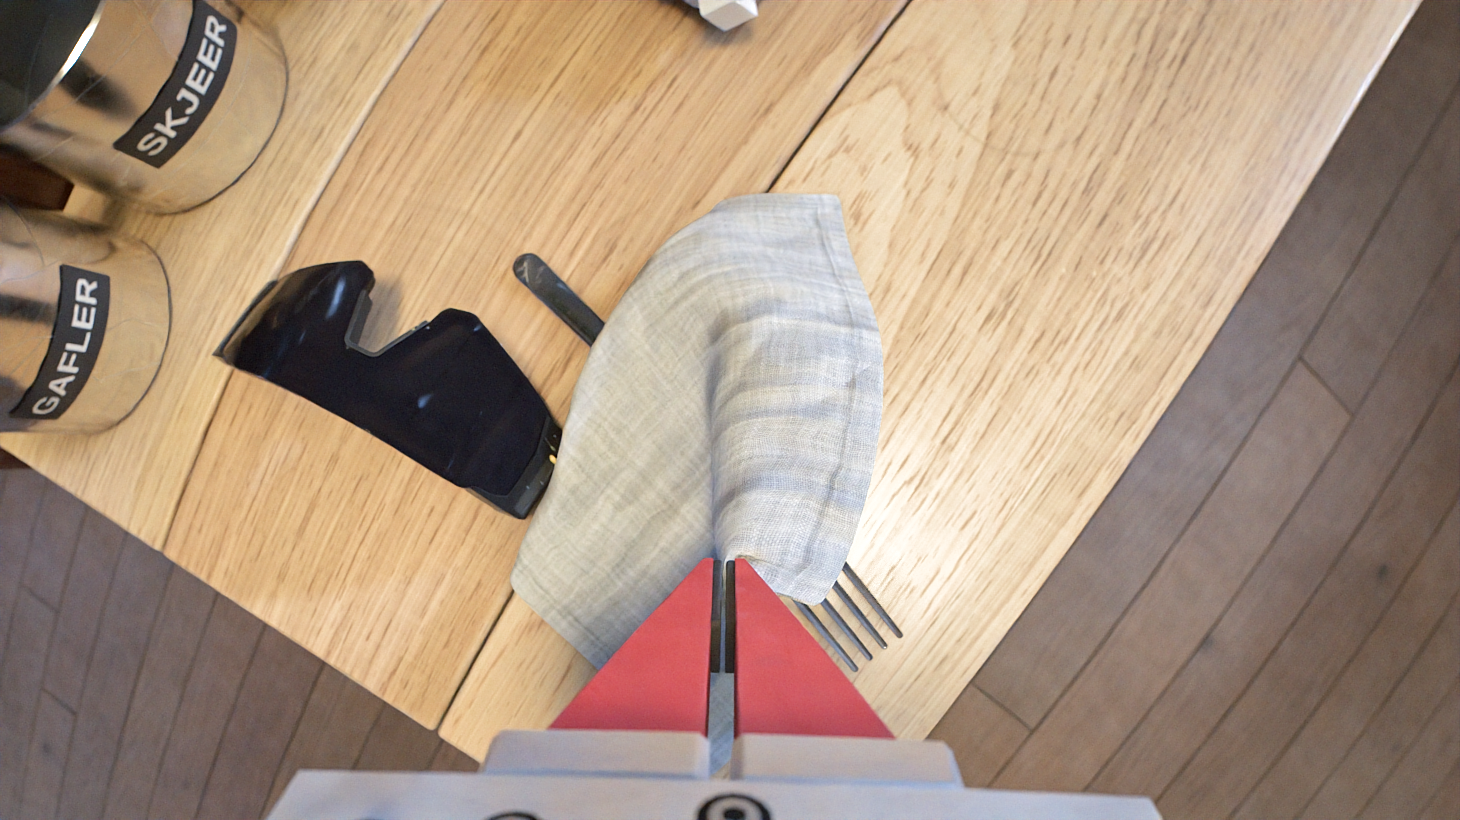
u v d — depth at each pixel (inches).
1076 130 7.17
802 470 6.99
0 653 56.06
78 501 49.46
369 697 51.02
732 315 7.92
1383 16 4.93
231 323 10.29
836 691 4.68
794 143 8.11
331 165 9.10
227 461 11.19
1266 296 30.77
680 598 6.02
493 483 9.78
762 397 7.46
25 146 6.26
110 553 50.58
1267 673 39.04
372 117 8.71
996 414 9.04
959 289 8.49
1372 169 25.18
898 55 7.26
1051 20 6.51
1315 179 26.75
